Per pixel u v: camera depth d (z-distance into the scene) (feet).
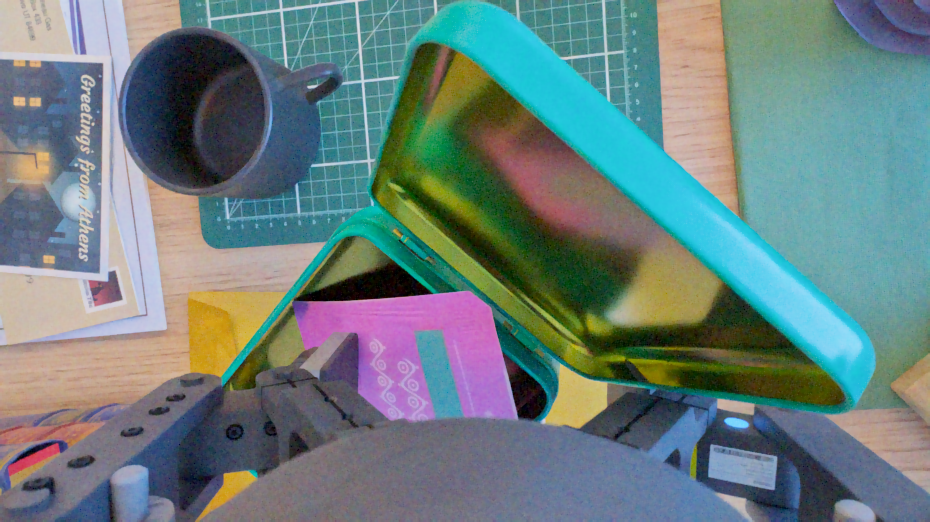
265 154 1.042
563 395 1.124
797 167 1.102
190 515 0.386
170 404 0.386
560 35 1.159
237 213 1.289
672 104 1.142
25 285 1.366
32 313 1.367
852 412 1.124
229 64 1.223
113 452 0.322
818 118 1.094
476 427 0.169
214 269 1.315
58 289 1.353
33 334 1.370
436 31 0.254
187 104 1.233
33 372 1.403
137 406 0.382
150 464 0.335
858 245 1.098
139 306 1.335
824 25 1.084
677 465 0.357
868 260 1.097
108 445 0.329
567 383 1.122
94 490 0.285
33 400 1.408
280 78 1.061
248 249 1.300
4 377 1.417
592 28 1.149
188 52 1.115
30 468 1.003
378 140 1.230
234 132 1.254
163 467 0.349
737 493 0.409
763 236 1.115
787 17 1.091
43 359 1.397
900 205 1.084
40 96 1.325
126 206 1.326
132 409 0.377
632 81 1.143
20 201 1.349
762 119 1.107
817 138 1.096
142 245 1.325
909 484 0.312
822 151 1.096
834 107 1.090
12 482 0.970
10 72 1.333
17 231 1.355
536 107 0.247
